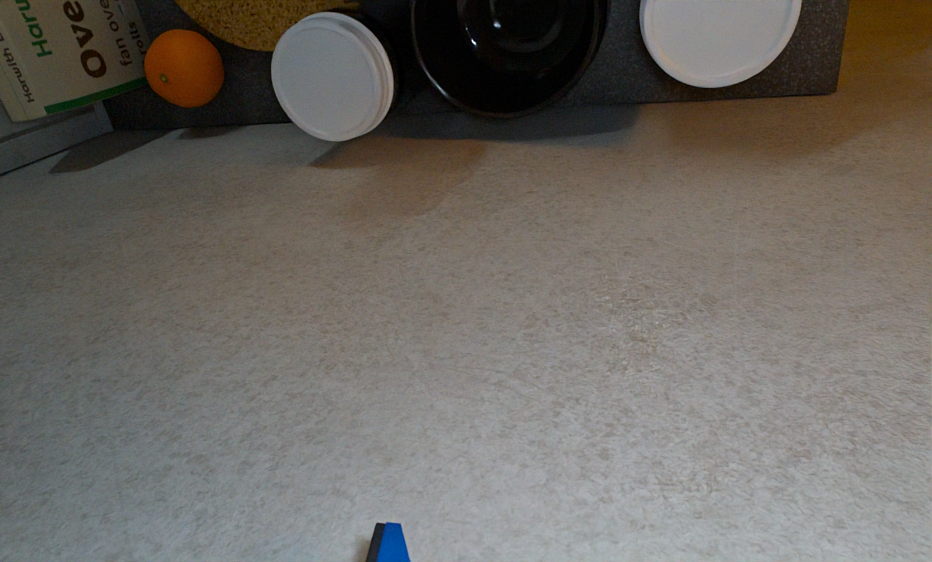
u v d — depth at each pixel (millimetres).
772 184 313
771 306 221
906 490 149
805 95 438
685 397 186
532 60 458
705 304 228
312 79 388
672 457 167
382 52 381
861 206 280
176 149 520
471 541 152
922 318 205
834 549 138
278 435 194
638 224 291
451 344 225
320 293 270
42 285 314
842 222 269
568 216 309
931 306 210
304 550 155
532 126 451
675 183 329
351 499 168
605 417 183
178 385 223
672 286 241
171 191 422
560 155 389
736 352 202
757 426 173
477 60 464
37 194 455
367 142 467
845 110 399
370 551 117
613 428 179
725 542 143
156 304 280
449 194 354
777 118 401
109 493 181
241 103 554
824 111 402
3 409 224
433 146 438
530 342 220
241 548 158
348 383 212
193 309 272
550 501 159
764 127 389
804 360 194
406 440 185
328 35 372
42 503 181
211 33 530
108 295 294
